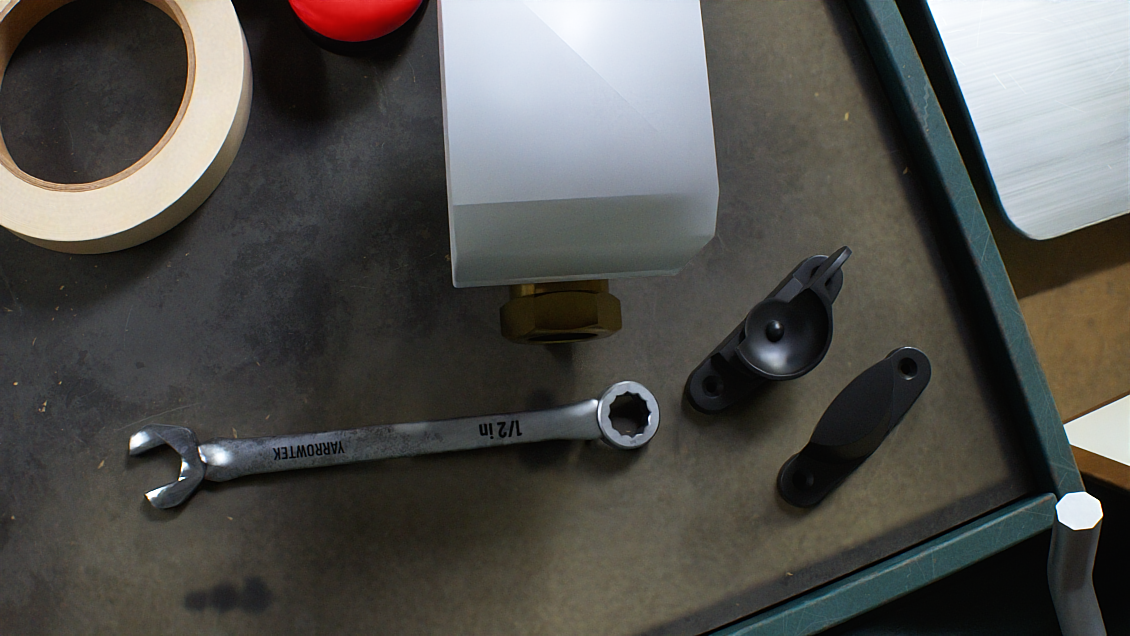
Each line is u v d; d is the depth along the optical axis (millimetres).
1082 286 609
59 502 447
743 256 476
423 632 452
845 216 481
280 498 454
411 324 465
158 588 447
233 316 460
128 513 449
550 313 430
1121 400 592
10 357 452
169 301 459
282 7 475
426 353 464
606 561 460
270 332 461
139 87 467
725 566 463
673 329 471
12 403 450
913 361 472
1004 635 574
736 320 473
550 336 457
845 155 484
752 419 470
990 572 726
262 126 469
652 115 358
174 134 441
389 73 475
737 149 481
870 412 447
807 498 463
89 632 443
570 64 358
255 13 474
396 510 456
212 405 456
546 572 458
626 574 460
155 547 448
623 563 460
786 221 479
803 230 479
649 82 359
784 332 459
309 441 450
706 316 473
